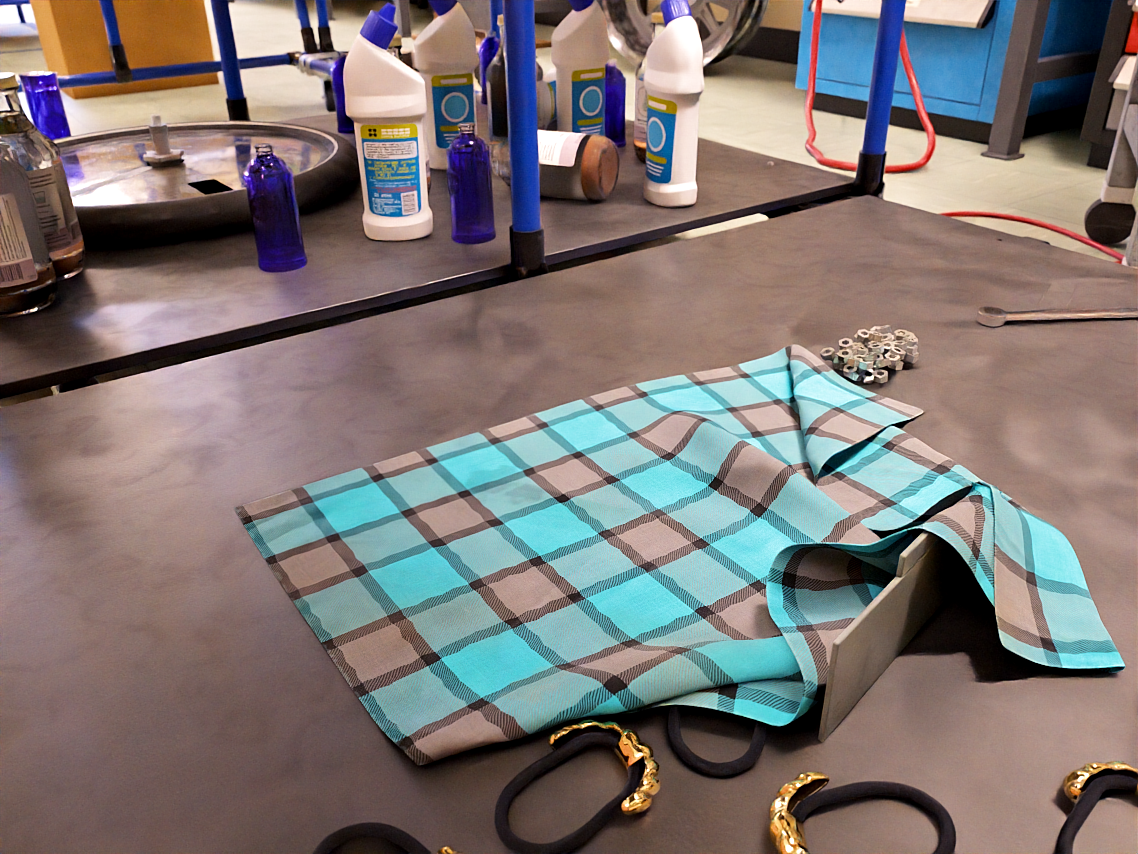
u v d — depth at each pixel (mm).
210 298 896
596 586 512
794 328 813
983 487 486
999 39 1931
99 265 983
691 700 422
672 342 792
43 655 473
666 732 423
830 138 2122
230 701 444
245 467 627
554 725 416
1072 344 775
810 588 487
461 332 817
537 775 400
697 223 1094
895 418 655
